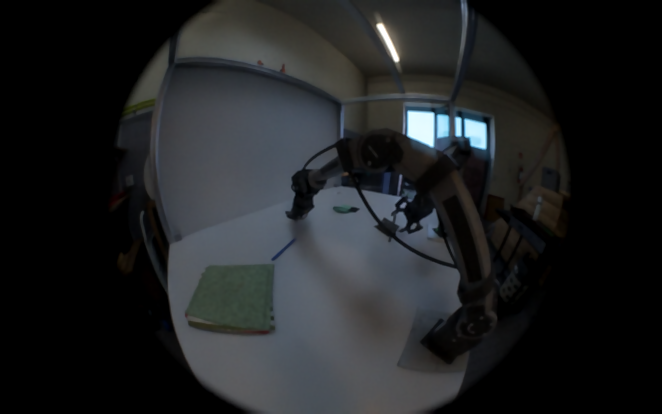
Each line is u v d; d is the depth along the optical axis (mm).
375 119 3562
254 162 661
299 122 849
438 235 498
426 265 358
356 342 165
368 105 3537
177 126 260
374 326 197
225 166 526
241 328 141
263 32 741
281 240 483
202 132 380
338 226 613
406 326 184
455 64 1415
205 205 465
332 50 1861
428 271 332
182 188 352
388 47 1696
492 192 2200
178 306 103
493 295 74
